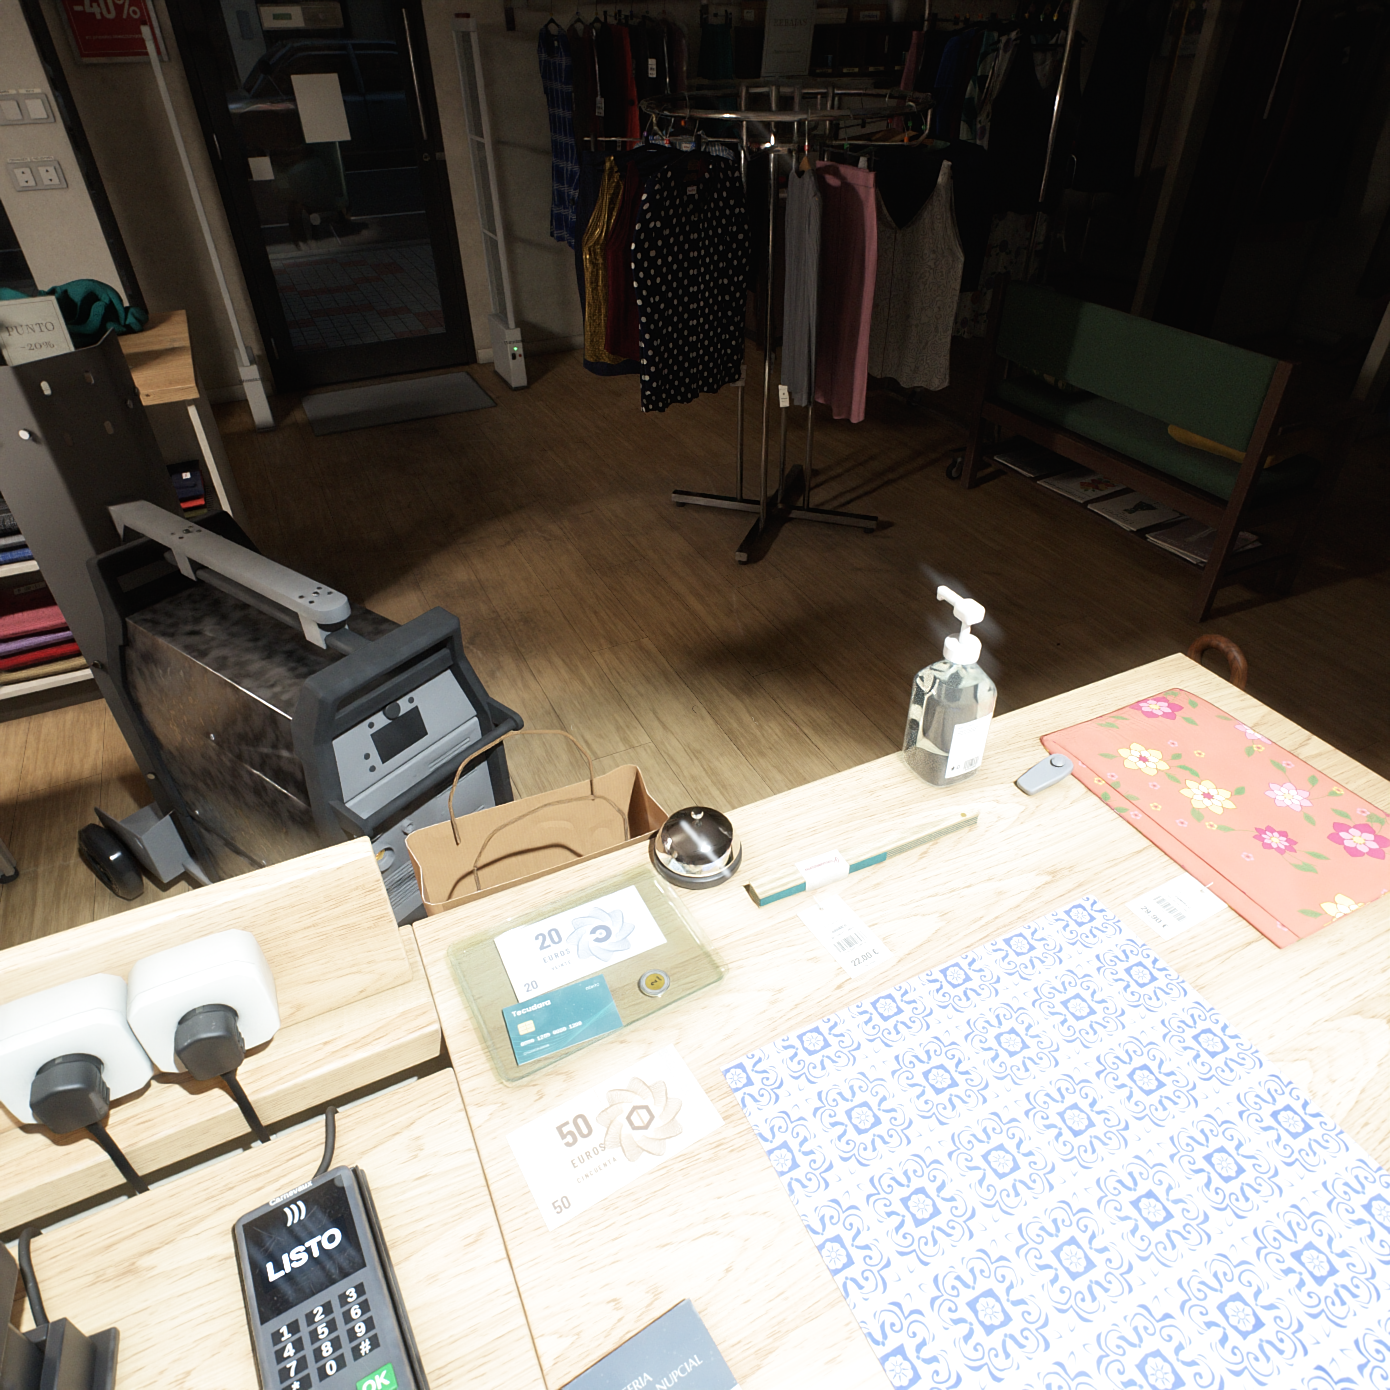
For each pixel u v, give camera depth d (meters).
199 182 4.153
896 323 2.800
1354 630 2.842
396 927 0.738
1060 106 3.071
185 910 0.644
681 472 3.879
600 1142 0.665
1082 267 5.583
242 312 4.494
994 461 3.585
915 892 0.847
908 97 2.831
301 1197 0.600
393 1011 0.755
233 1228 0.604
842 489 3.720
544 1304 0.583
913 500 3.628
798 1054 0.718
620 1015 0.749
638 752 2.430
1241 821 0.906
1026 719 1.048
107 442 1.566
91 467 1.560
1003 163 3.181
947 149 2.803
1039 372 3.339
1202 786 0.947
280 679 1.363
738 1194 0.635
